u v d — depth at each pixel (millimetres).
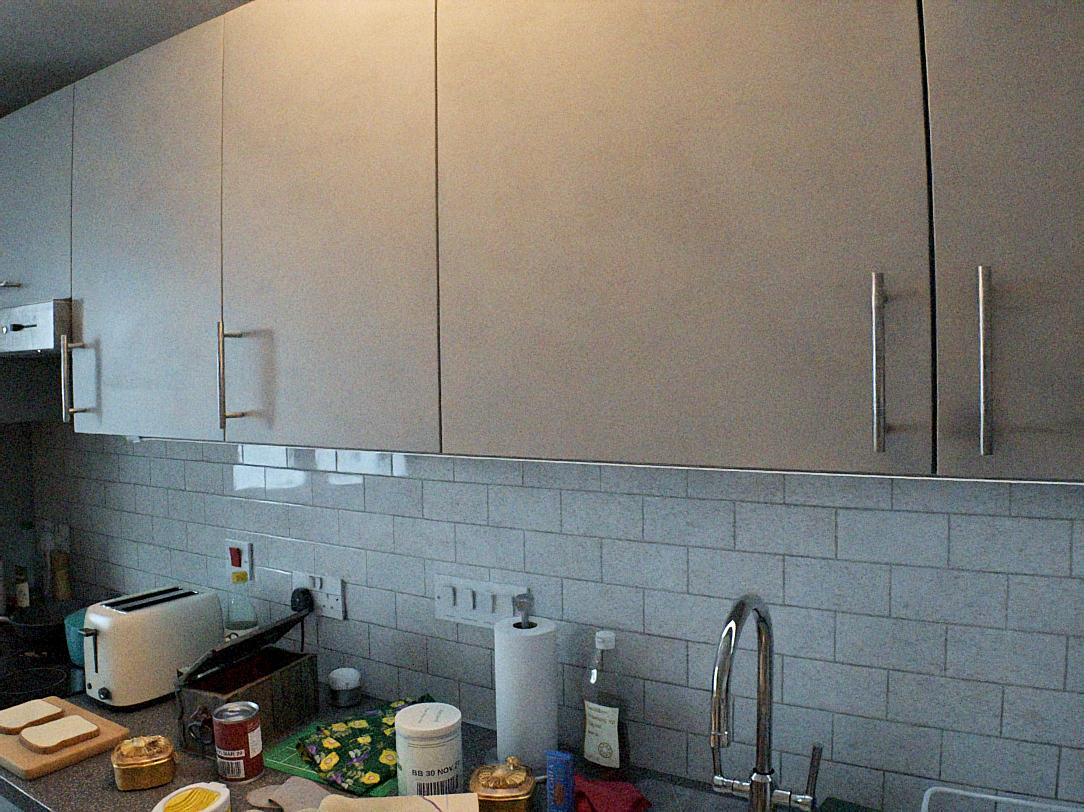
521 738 1234
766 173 822
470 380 1025
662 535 1242
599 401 930
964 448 729
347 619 1602
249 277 1247
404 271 1079
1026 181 695
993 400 715
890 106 755
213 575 1830
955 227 729
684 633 1225
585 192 933
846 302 784
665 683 1243
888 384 765
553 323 960
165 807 1072
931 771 1038
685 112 866
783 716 1146
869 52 763
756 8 821
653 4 882
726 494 1187
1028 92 690
